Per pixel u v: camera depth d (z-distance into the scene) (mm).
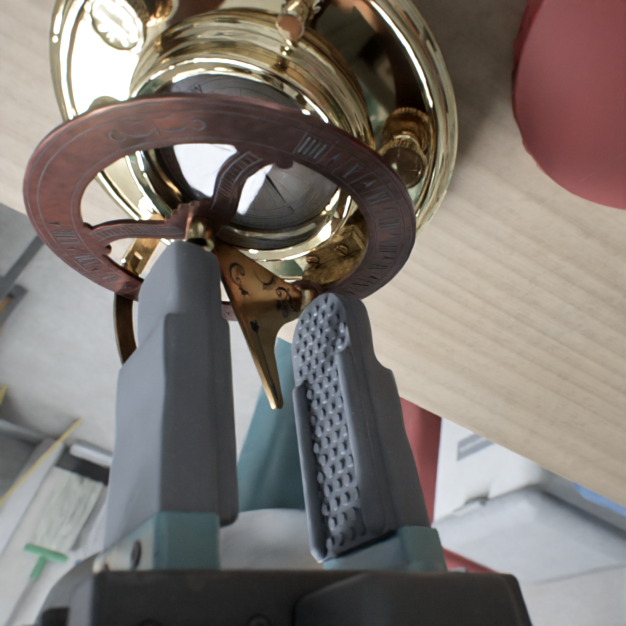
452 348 279
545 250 226
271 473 787
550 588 1443
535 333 261
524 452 335
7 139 237
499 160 201
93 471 2654
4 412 2513
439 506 1330
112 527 121
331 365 165
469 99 188
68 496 2475
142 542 104
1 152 242
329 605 90
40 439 2643
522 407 303
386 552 136
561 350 266
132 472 120
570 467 337
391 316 270
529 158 199
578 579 1386
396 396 159
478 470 1270
